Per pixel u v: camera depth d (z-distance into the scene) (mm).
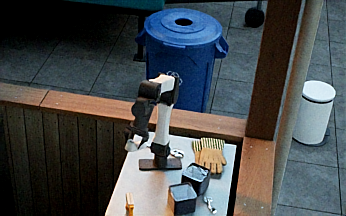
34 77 5189
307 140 4675
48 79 5171
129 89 5144
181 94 4644
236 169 3187
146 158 2874
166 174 2793
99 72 5326
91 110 3114
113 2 5037
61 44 5659
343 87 5423
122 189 2691
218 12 6443
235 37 6024
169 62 4480
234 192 3284
